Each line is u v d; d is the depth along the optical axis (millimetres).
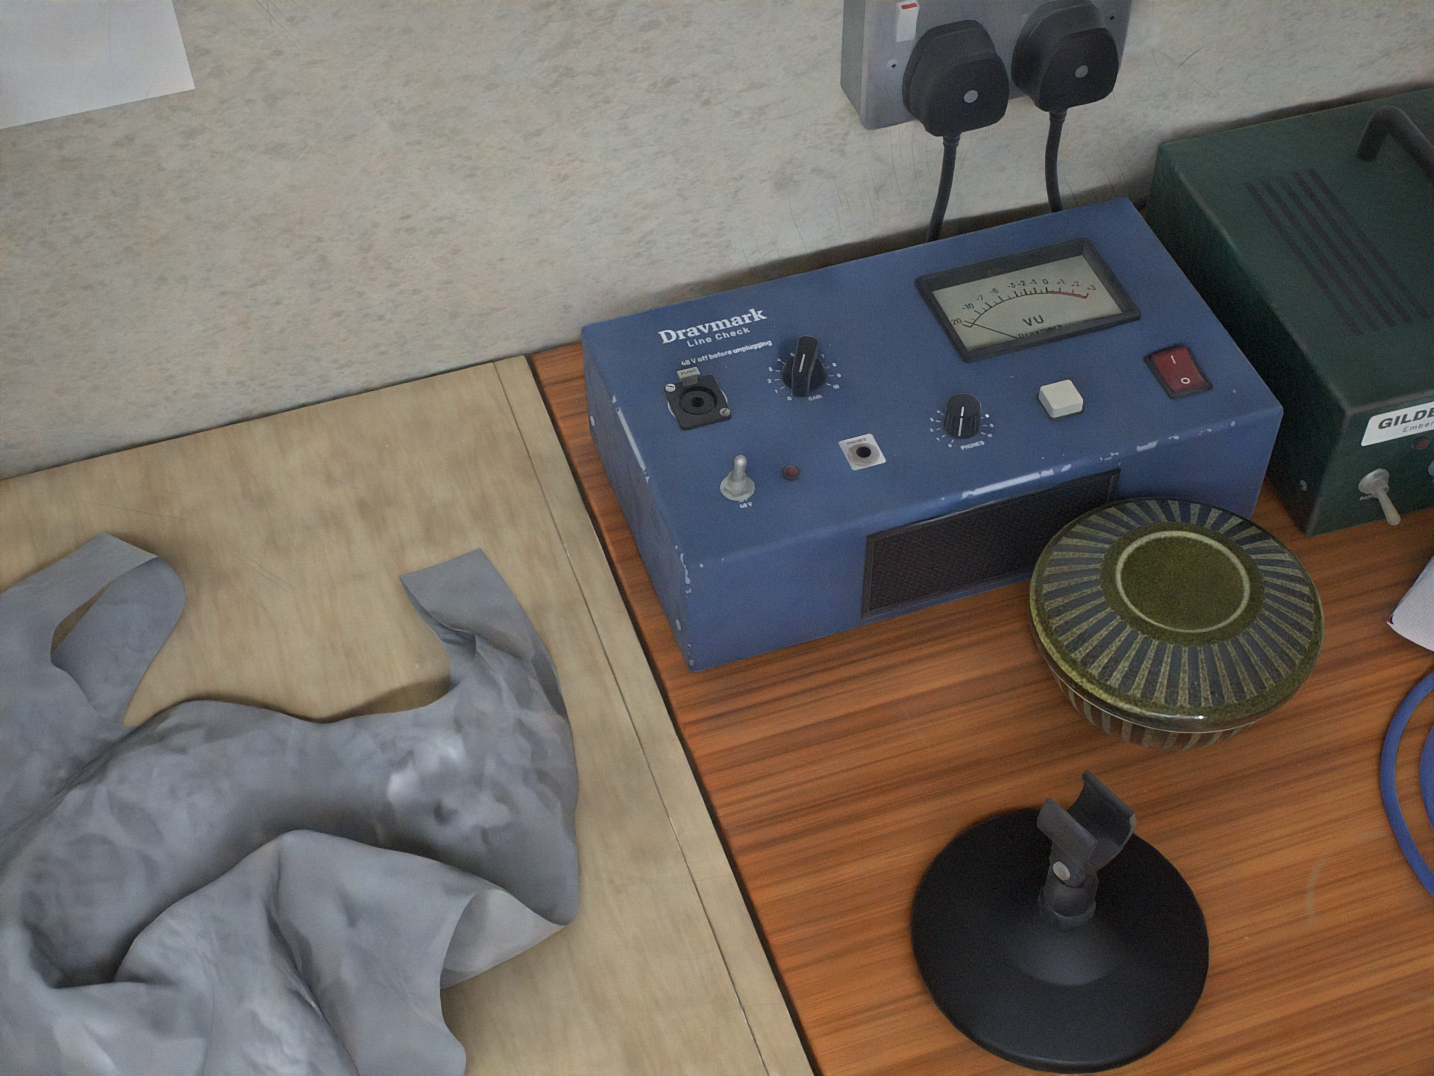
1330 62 1154
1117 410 937
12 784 907
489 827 869
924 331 973
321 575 988
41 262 965
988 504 912
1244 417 934
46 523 1013
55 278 975
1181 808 894
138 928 842
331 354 1070
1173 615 858
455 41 949
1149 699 843
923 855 880
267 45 917
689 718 929
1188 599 863
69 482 1031
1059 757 912
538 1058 820
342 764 902
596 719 930
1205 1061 815
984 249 1012
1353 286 971
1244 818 890
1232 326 1010
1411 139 986
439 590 974
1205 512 906
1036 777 905
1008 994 819
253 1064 749
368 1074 813
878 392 947
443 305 1070
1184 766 908
